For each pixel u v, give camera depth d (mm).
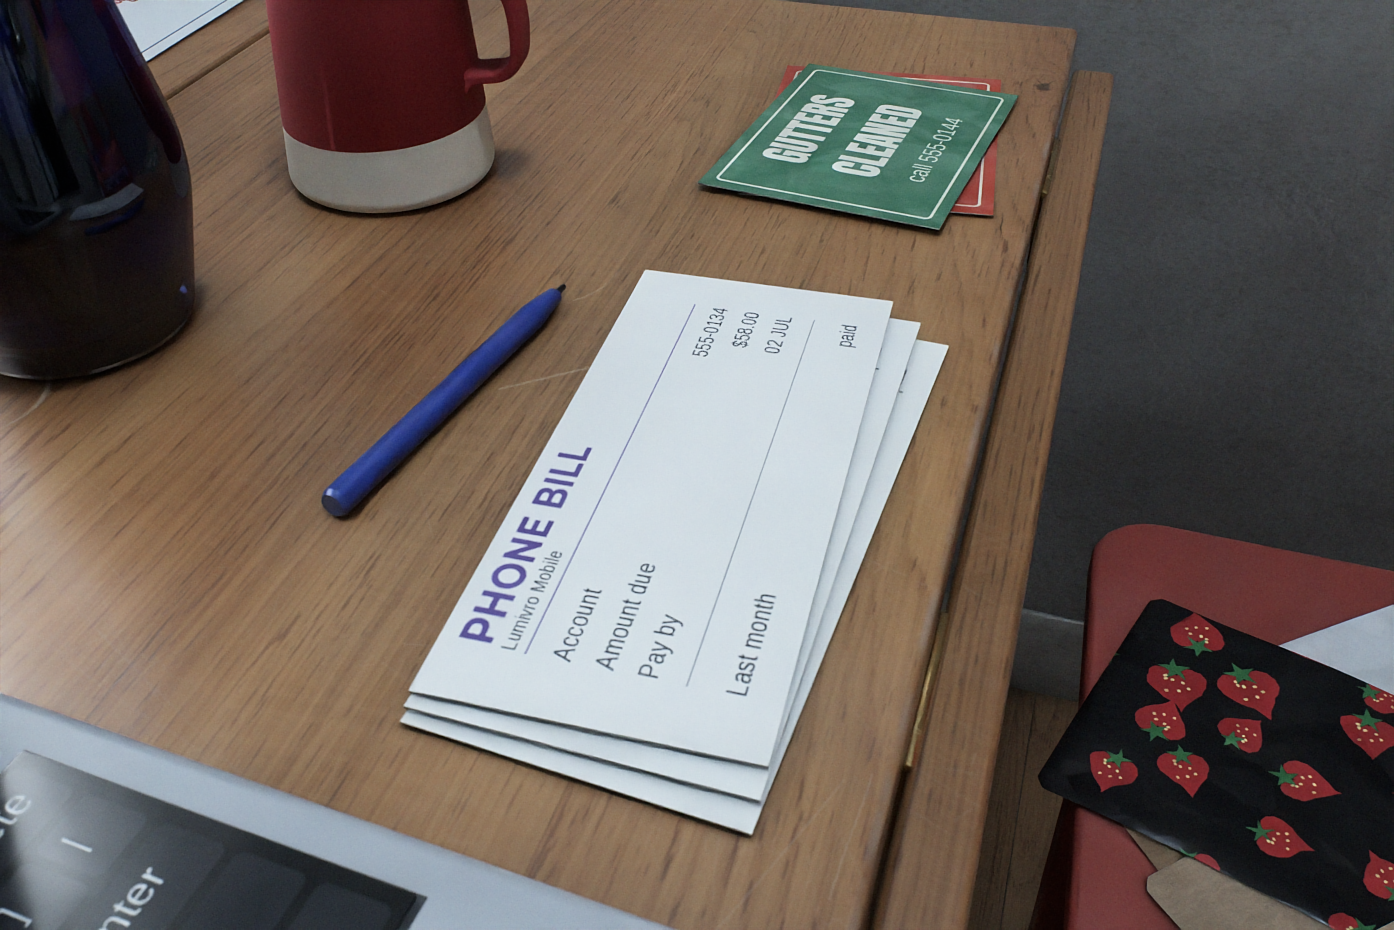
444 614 368
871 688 343
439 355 470
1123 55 934
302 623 366
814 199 548
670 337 465
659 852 306
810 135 597
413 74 521
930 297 493
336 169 540
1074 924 613
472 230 541
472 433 433
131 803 300
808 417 426
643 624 355
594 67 673
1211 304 1022
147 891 282
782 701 333
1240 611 767
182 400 451
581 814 314
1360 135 914
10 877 285
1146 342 1059
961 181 558
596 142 604
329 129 530
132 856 289
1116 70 941
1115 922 612
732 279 506
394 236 539
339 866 286
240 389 456
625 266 516
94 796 302
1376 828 643
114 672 353
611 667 343
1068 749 689
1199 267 1008
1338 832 642
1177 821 649
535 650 348
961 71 659
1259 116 928
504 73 537
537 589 366
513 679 341
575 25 720
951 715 365
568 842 308
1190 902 616
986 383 450
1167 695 714
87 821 296
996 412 475
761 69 667
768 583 366
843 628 360
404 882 284
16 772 307
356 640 361
